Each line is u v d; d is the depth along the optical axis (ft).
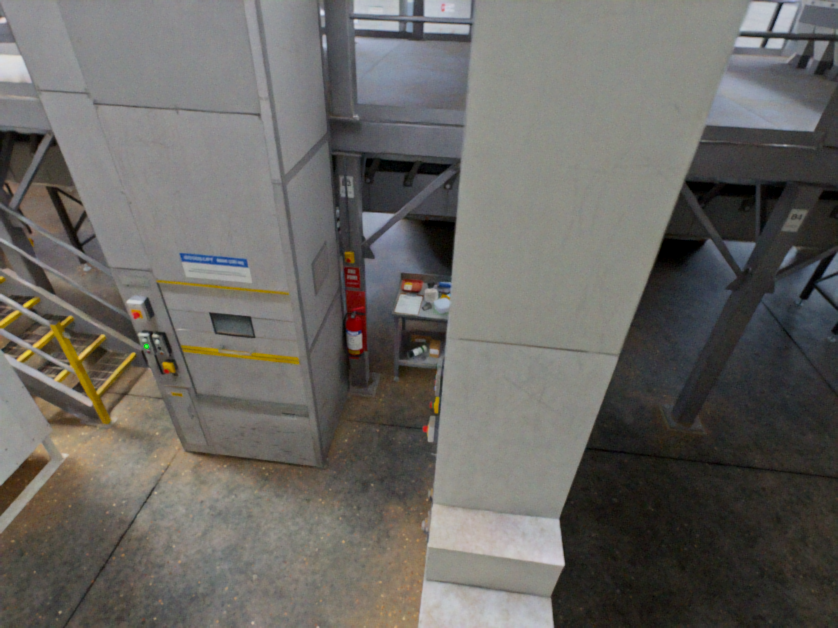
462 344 5.628
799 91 14.334
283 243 8.936
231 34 6.956
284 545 11.327
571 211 4.513
